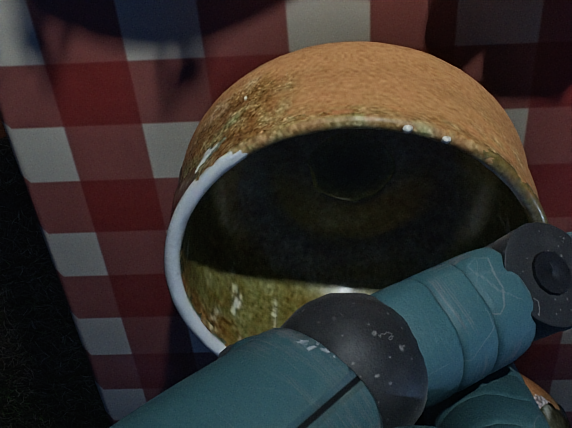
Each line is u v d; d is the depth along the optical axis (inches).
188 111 12.04
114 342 15.46
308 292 12.90
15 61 11.56
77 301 14.75
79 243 13.82
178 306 10.54
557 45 11.21
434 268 4.59
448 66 9.94
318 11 10.96
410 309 4.29
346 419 3.67
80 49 11.42
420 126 8.64
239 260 12.45
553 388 16.05
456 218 12.32
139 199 13.16
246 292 12.23
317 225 12.74
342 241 12.91
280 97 9.26
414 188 12.23
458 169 11.88
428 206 12.41
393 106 8.84
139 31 11.21
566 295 4.73
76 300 14.73
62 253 13.98
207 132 9.94
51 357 70.43
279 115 9.02
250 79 9.98
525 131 12.14
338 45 9.85
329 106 8.86
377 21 11.04
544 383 15.96
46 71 11.66
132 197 13.14
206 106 11.98
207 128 10.06
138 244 13.80
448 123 8.86
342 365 3.86
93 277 14.34
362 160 11.91
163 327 15.15
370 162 11.93
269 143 8.85
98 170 12.80
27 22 11.16
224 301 11.68
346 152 11.82
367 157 11.87
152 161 12.66
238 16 11.03
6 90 11.88
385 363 4.02
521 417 4.44
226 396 3.58
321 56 9.68
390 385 3.98
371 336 4.05
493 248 4.85
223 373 3.76
